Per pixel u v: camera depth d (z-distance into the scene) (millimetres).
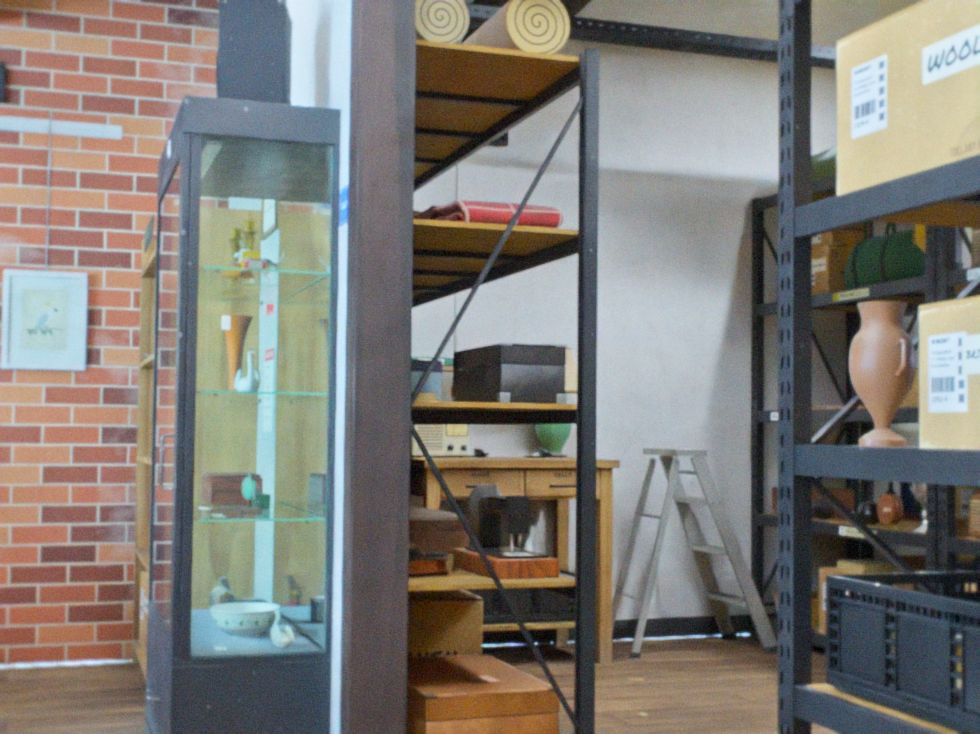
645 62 6669
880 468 2220
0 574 5607
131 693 5052
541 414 4049
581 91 3778
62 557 5689
